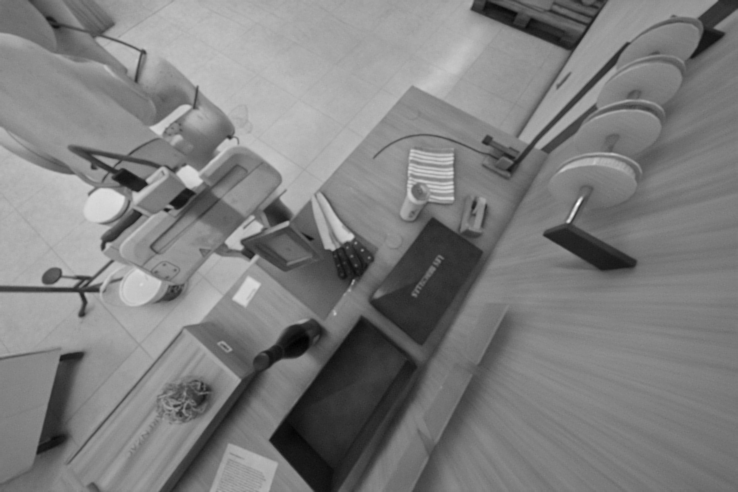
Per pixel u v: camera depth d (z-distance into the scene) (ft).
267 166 0.914
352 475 1.753
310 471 1.598
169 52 7.570
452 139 2.714
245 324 2.110
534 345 1.054
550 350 0.962
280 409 1.897
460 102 6.656
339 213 2.442
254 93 6.924
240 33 7.799
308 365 1.994
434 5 8.064
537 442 0.779
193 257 0.846
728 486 0.432
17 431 3.716
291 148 6.263
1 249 5.504
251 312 2.143
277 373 1.980
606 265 0.944
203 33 7.837
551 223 1.604
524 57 7.177
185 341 1.777
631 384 0.655
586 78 3.551
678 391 0.565
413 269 2.126
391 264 2.259
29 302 5.095
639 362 0.670
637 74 1.149
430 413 1.445
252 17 8.054
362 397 1.903
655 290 0.753
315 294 2.176
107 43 7.772
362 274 2.233
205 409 1.634
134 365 4.656
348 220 2.414
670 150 1.072
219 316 2.137
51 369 4.207
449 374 1.537
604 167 0.925
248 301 2.172
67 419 4.386
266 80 7.084
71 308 5.036
